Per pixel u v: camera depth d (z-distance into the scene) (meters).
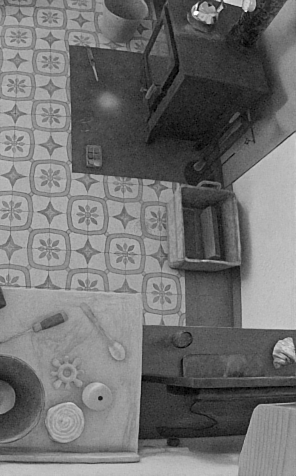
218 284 2.166
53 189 2.238
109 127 2.291
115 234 2.203
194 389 1.154
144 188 2.242
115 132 2.286
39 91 2.329
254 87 1.557
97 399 1.111
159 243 2.197
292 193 1.607
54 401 1.183
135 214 2.220
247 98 1.662
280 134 1.645
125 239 2.200
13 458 1.103
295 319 1.589
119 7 2.300
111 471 1.015
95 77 2.342
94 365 1.197
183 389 1.230
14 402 1.131
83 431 1.171
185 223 2.131
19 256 2.185
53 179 2.247
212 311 2.145
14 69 2.352
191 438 1.463
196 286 2.164
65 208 2.223
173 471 0.992
